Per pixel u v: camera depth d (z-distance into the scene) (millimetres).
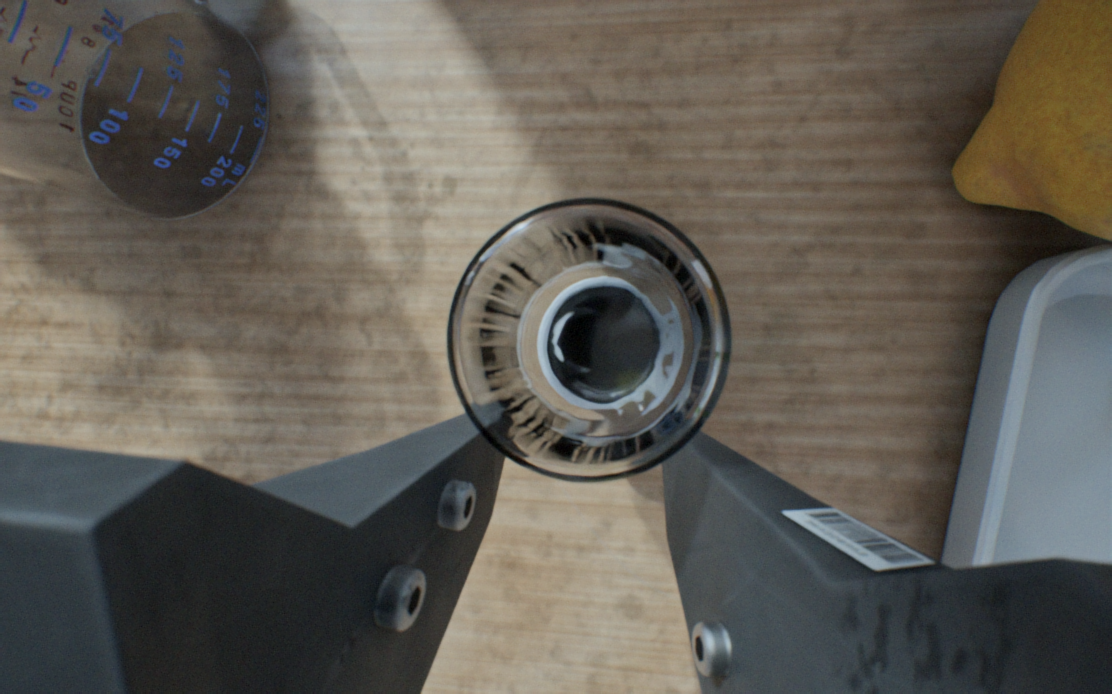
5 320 182
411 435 77
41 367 181
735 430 156
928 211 150
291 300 171
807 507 65
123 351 177
